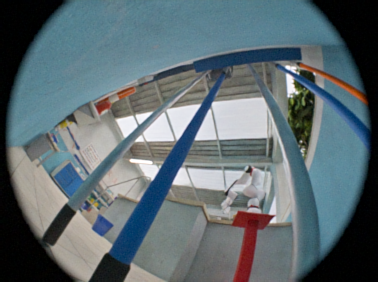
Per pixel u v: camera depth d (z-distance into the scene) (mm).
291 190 122
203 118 351
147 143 4864
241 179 1564
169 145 4549
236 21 174
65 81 174
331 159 549
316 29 161
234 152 3657
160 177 196
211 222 1391
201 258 1024
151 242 984
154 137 4627
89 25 70
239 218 998
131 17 92
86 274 135
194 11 118
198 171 4628
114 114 4840
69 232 338
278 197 2087
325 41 282
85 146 3881
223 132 3473
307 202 93
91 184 249
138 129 411
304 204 94
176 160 228
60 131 2984
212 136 3669
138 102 4043
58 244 161
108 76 370
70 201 198
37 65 66
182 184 5440
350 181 321
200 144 3972
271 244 912
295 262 57
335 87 441
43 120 400
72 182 2909
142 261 808
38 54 54
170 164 218
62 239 211
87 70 195
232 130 3340
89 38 93
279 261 714
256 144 3291
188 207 1279
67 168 2832
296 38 328
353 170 310
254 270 744
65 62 108
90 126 4111
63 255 134
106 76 353
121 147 346
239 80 2643
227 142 3581
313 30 176
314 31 183
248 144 3395
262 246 936
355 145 310
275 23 177
